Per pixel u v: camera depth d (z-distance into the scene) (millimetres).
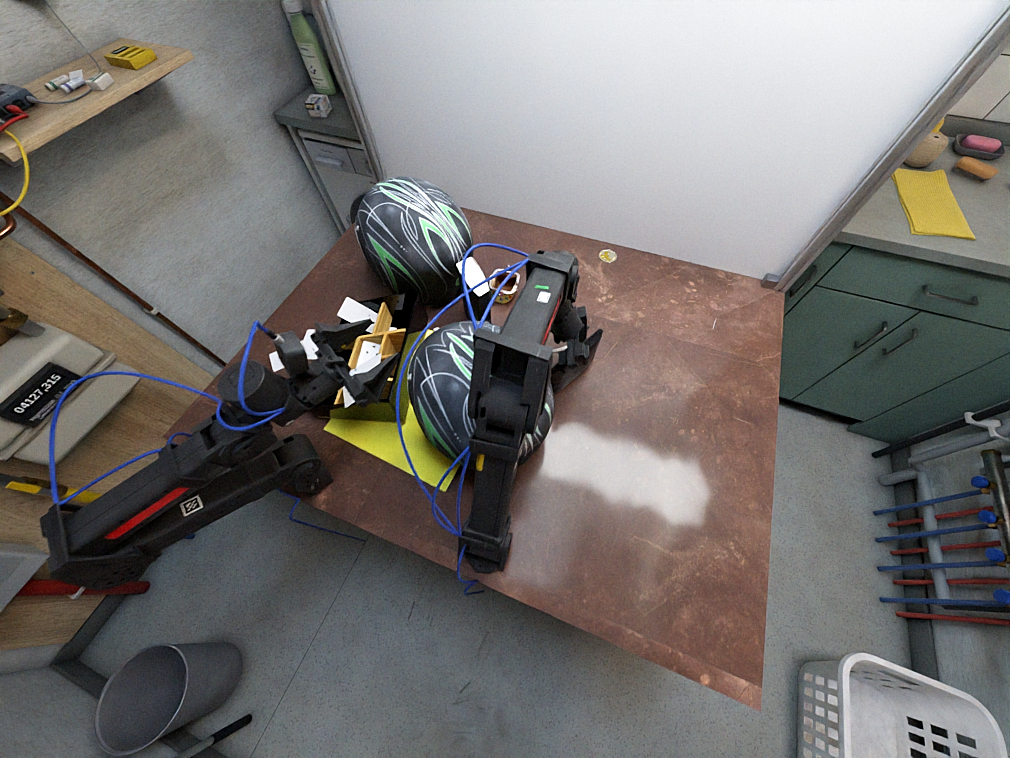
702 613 628
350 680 1278
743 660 595
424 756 1180
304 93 1445
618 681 1259
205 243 1301
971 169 1077
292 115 1365
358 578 1430
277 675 1290
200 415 832
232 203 1344
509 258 1050
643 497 722
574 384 848
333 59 897
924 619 1268
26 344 903
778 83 663
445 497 731
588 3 669
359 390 532
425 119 968
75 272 1016
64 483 1125
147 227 1133
